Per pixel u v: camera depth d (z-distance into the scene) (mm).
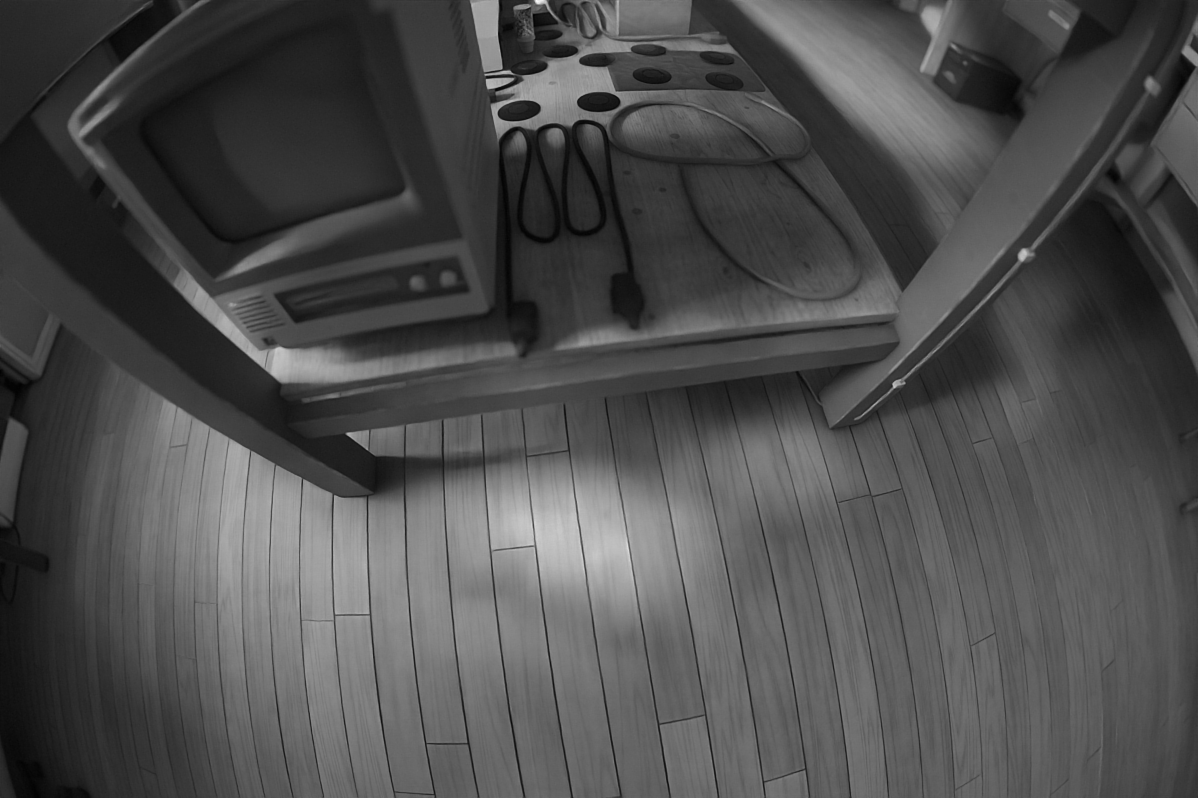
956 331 394
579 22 754
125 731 394
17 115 61
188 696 454
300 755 443
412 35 192
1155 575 482
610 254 473
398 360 423
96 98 118
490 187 448
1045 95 185
